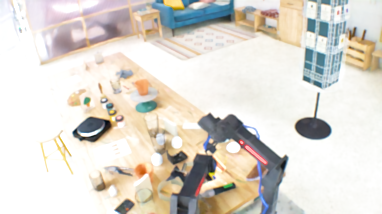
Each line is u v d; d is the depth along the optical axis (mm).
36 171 2663
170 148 1673
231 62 4516
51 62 5390
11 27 5189
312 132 2803
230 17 6460
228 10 6289
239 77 4047
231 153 1589
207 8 6004
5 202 2297
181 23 5763
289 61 4386
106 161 1612
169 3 5880
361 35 4033
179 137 1756
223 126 1011
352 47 4144
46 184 2499
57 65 5197
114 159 1623
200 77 4150
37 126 3394
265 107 3332
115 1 5879
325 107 3209
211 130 1077
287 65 4265
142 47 5508
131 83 2457
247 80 3949
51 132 2448
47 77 2783
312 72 2508
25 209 2229
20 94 4267
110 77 2609
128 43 5818
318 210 2022
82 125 1858
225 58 4673
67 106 2213
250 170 1460
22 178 2578
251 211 1313
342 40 2316
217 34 5763
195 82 4029
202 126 1098
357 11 3939
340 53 2404
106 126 1856
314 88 3607
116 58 3017
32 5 8075
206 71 4306
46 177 2583
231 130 1003
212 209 1268
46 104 3880
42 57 5746
